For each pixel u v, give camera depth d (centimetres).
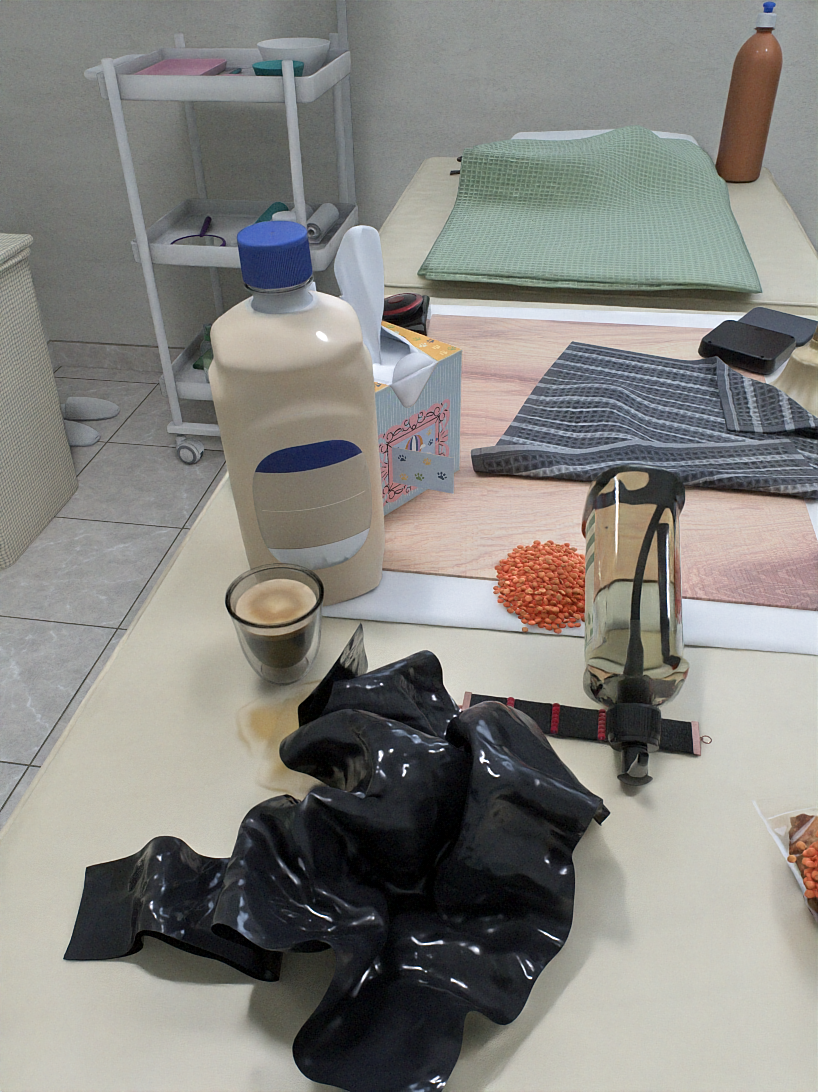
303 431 56.8
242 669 62.8
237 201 213.8
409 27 196.9
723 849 50.6
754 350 97.7
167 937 44.2
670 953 45.8
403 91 204.8
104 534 194.9
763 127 154.4
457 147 210.1
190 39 205.9
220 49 194.5
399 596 68.7
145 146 222.2
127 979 45.2
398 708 53.6
